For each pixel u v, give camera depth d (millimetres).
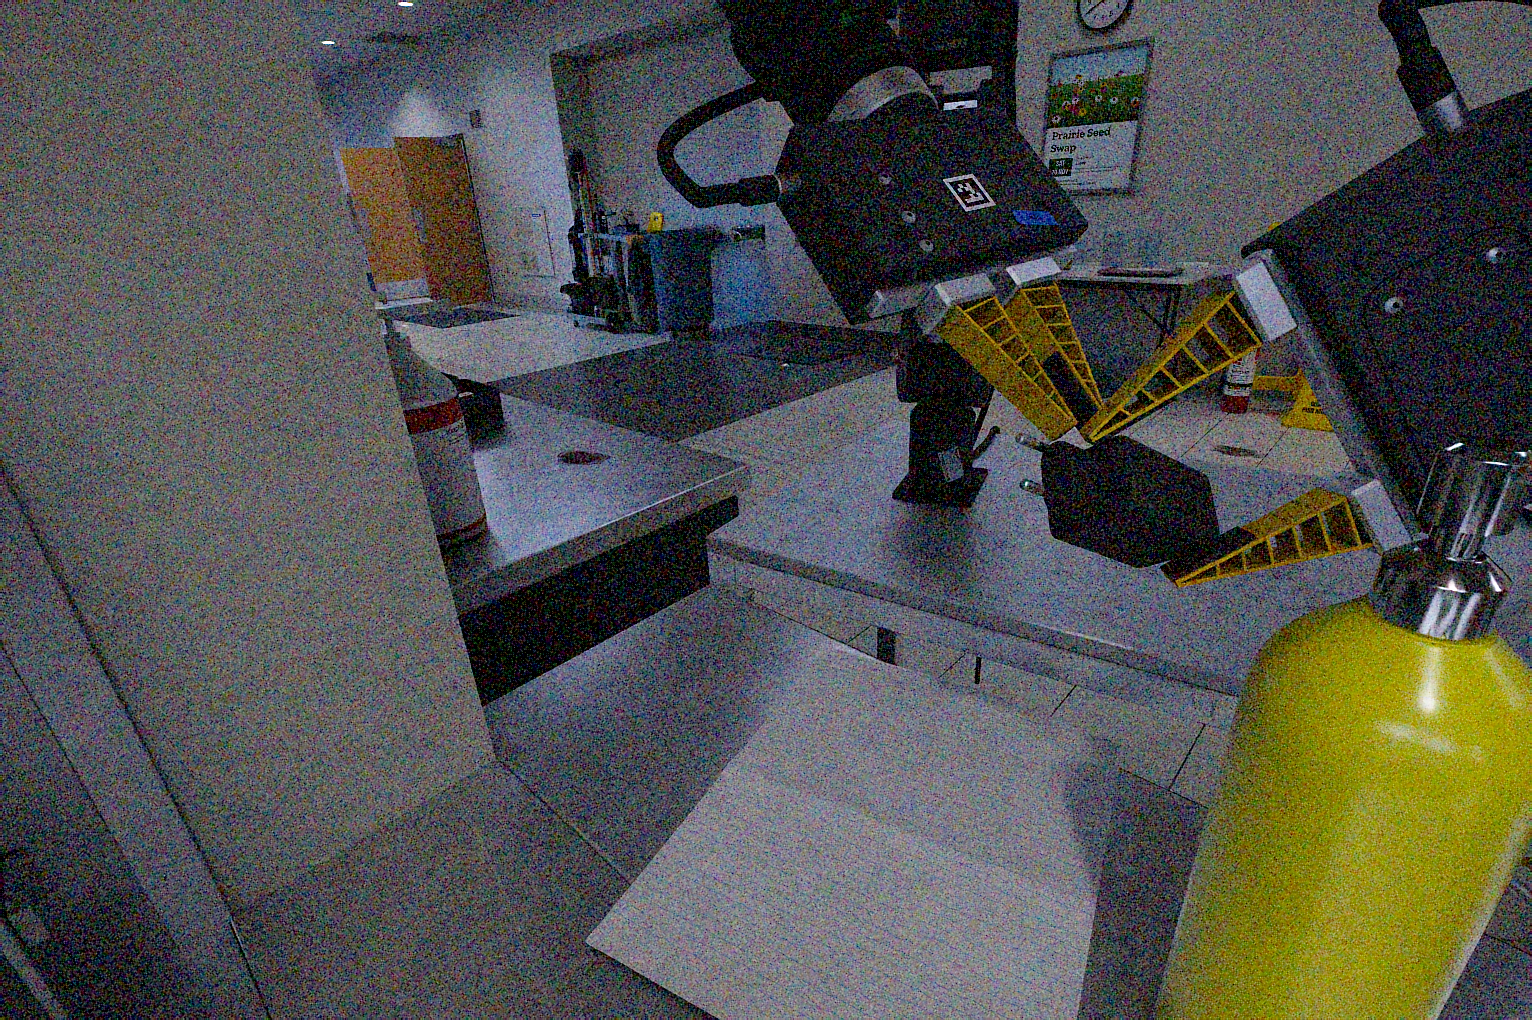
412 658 419
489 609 843
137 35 276
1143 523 258
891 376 5226
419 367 835
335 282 344
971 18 513
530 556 866
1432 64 227
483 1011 328
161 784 340
